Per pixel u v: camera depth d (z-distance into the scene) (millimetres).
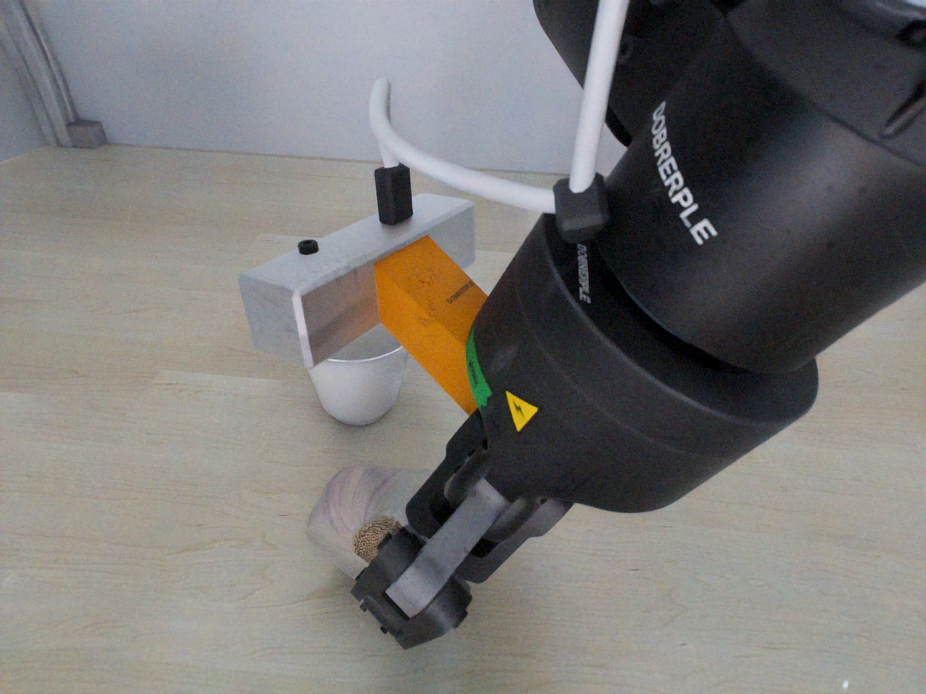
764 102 94
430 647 244
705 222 104
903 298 497
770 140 94
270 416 354
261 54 692
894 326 460
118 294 463
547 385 130
